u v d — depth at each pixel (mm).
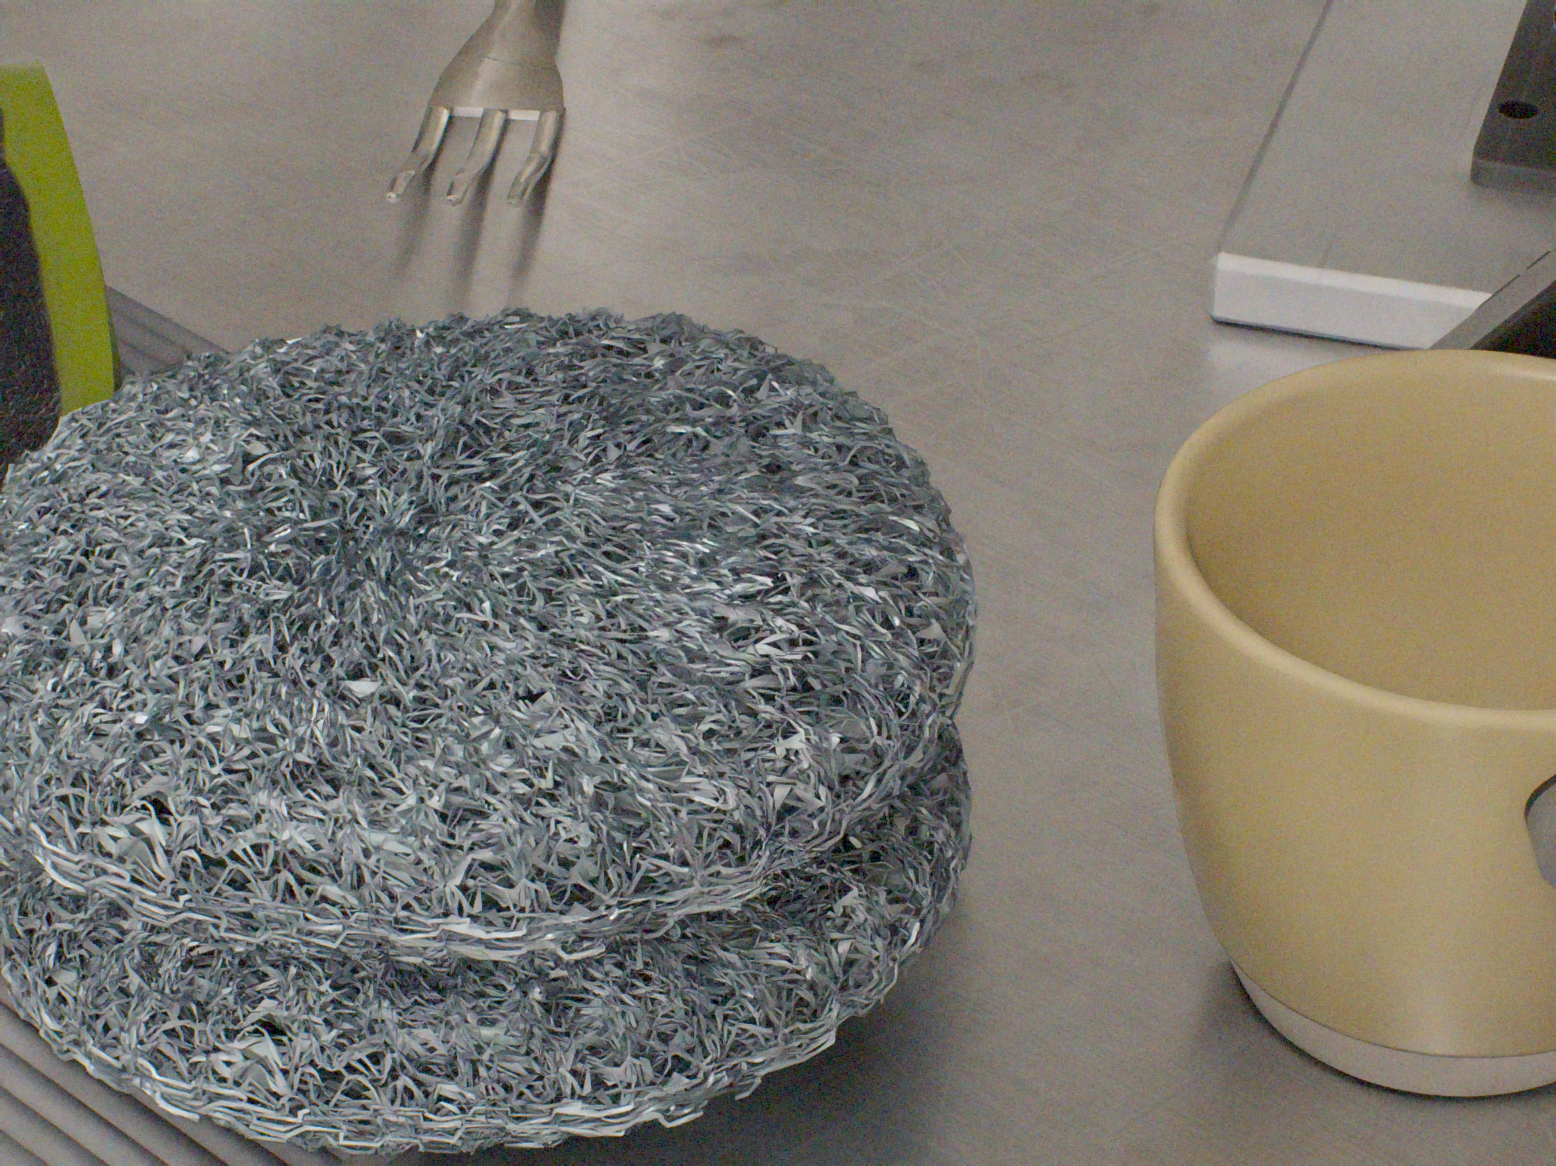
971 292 535
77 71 586
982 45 594
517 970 377
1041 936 425
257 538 386
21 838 366
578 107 577
